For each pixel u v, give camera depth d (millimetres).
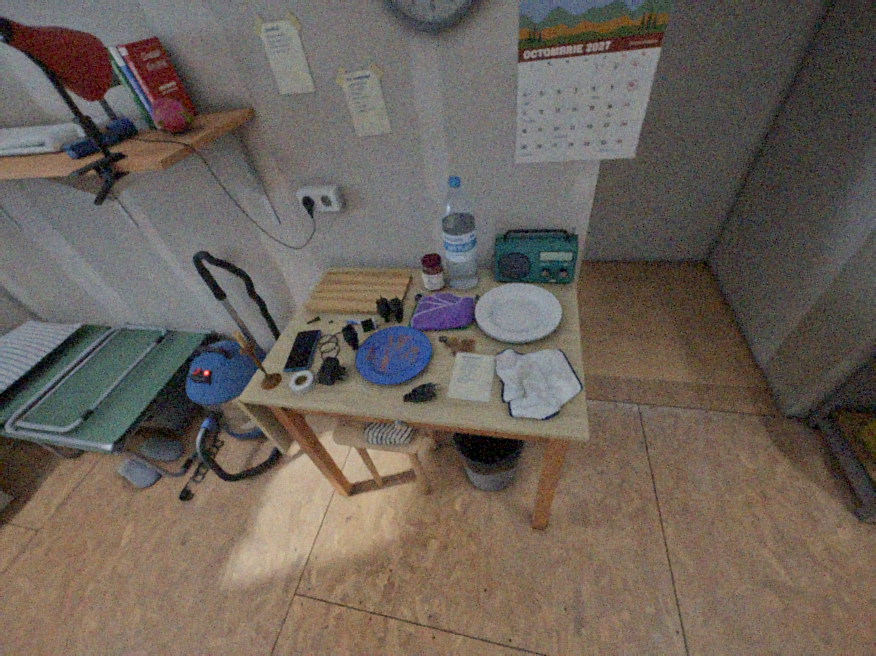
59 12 961
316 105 1000
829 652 1030
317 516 1472
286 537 1431
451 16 778
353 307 1162
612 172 1984
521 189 1054
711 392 1630
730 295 1960
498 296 1096
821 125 1409
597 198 2099
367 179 1126
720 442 1473
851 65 1290
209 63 978
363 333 1094
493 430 834
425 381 939
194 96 1048
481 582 1248
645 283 2177
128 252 1588
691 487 1371
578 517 1349
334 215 1243
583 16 766
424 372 960
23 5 966
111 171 813
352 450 1657
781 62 1545
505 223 1140
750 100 1654
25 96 1153
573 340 972
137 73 896
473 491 1463
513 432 823
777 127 1663
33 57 684
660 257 2281
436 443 1570
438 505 1442
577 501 1388
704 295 2048
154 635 1261
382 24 844
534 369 882
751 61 1562
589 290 2197
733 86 1631
